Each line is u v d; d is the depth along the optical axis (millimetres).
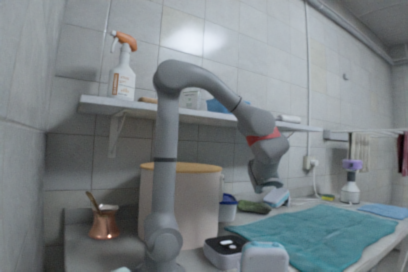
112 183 750
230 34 1031
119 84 615
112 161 752
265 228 724
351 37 1724
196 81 443
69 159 684
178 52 889
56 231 654
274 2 1211
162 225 400
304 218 828
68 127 684
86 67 713
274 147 489
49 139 655
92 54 722
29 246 353
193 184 572
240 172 1045
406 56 2118
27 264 316
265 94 1142
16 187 266
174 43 880
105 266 449
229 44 1026
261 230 698
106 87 746
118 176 761
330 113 1476
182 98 843
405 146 1175
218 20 997
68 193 678
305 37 1353
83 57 708
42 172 572
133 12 795
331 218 827
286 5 1268
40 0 265
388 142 2116
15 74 218
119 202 760
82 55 706
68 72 684
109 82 615
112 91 609
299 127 914
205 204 588
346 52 1652
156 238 385
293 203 1066
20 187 291
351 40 1720
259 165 559
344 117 1584
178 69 421
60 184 667
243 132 520
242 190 1050
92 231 589
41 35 332
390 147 2152
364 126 1779
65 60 679
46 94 522
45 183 645
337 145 1519
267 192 1114
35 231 440
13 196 249
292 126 890
